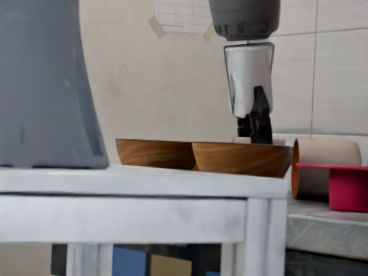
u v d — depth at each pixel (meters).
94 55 1.968
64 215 0.779
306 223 1.003
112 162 1.998
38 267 1.906
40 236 0.770
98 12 1.971
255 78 1.492
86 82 0.926
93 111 0.926
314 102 2.032
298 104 2.068
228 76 1.532
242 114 1.500
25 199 0.764
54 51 0.882
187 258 1.165
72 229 0.783
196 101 2.117
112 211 0.798
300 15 2.074
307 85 2.049
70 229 0.782
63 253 1.384
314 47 2.038
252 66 1.490
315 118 2.028
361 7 1.941
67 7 0.907
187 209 0.830
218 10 1.498
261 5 1.480
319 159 1.291
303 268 1.015
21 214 0.763
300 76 2.067
